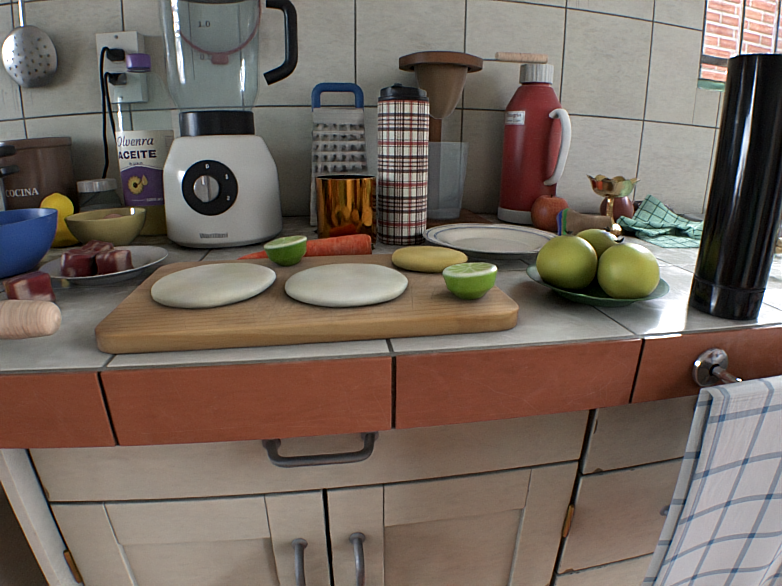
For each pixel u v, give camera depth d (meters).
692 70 0.881
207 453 0.430
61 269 0.449
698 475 0.336
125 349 0.311
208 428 0.313
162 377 0.295
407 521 0.499
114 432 0.307
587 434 0.509
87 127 0.745
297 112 0.799
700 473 0.335
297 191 0.845
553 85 0.852
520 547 0.545
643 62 0.861
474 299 0.384
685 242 0.685
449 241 0.632
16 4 0.654
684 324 0.377
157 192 0.673
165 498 0.447
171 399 0.301
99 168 0.772
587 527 0.554
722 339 0.364
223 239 0.596
